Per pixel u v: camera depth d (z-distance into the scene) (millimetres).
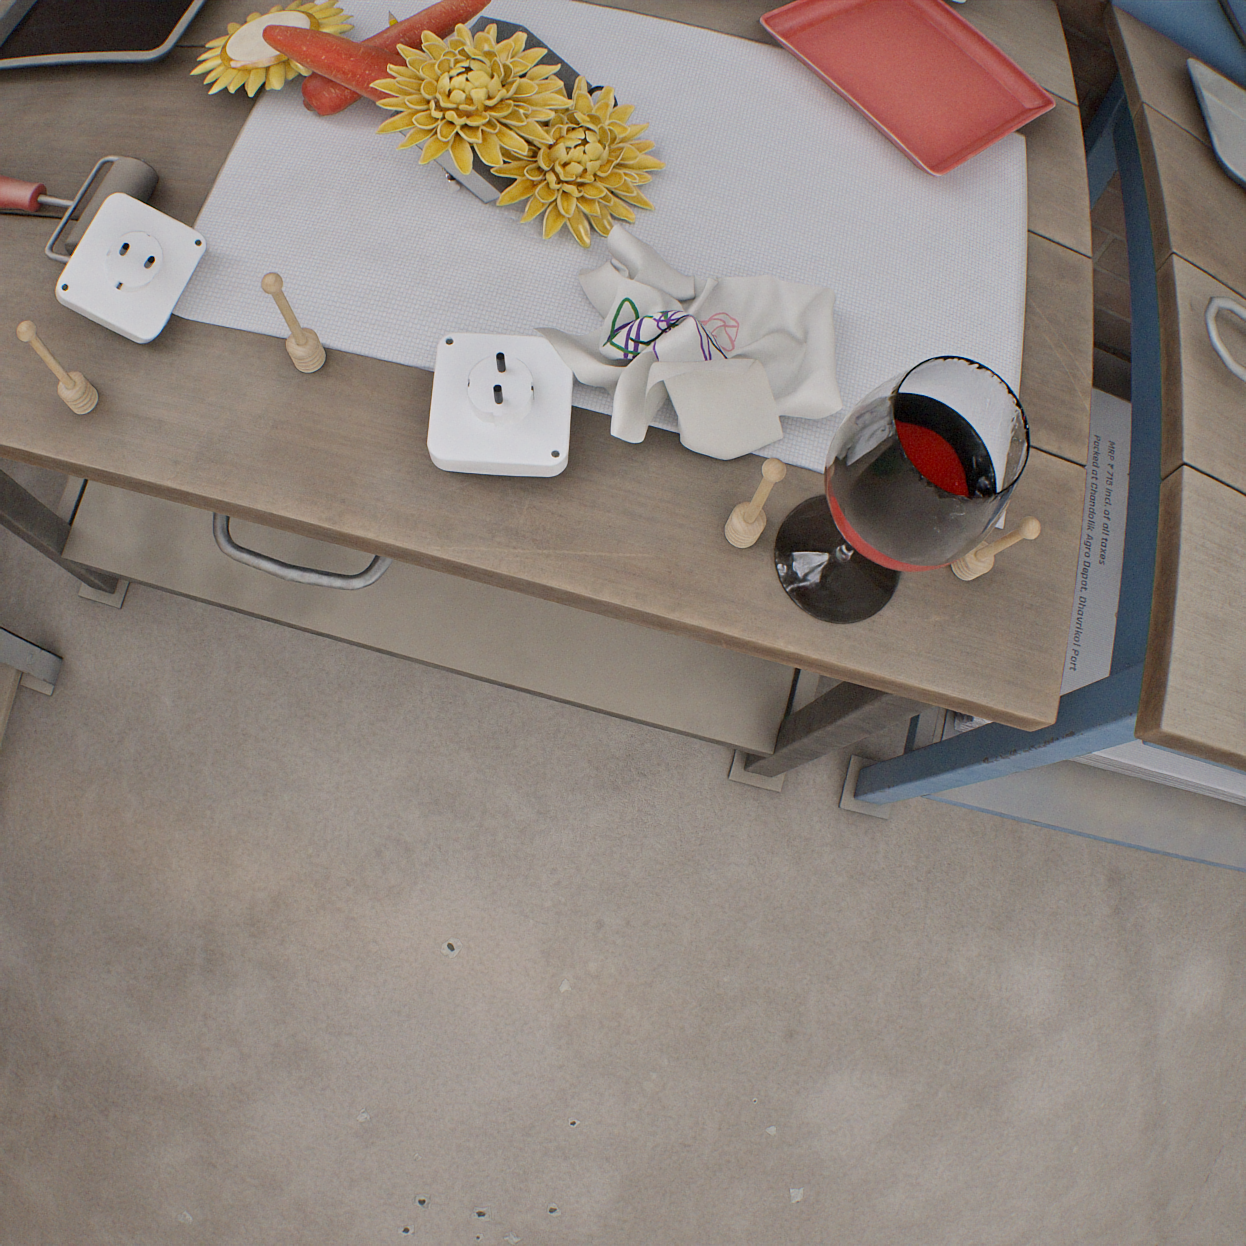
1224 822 1202
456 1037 1362
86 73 752
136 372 690
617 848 1411
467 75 625
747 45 742
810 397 634
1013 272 699
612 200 686
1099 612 1197
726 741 1238
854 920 1386
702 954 1381
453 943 1387
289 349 664
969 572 638
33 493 1519
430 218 708
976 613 652
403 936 1390
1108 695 727
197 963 1383
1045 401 681
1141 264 792
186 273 675
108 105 742
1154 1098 1304
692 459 673
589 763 1434
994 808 1216
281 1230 1301
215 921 1394
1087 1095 1316
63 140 736
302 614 1272
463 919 1394
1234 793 1147
